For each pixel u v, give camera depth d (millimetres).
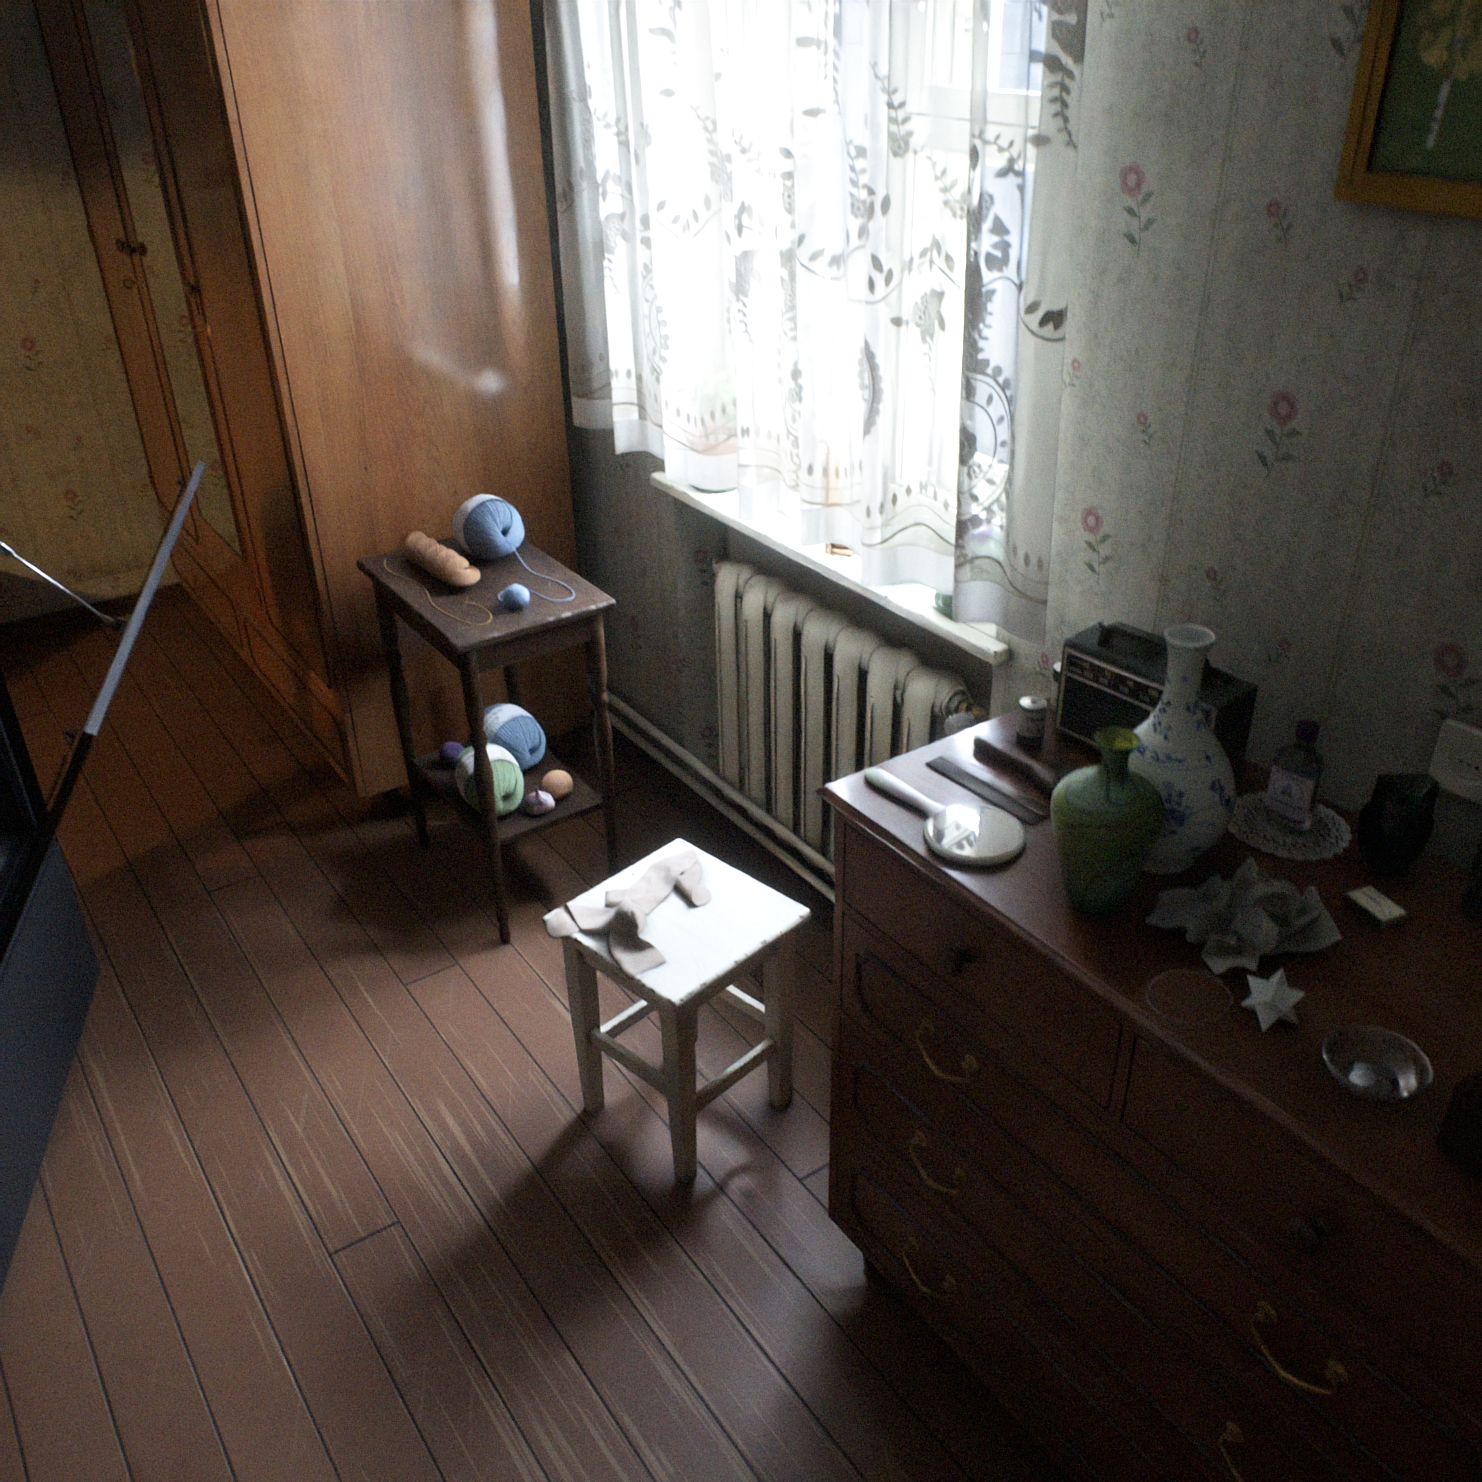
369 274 2619
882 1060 1763
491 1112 2387
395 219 2604
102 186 3394
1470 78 1301
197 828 3185
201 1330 2020
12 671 3909
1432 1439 1170
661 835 3120
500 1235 2158
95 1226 2190
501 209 2712
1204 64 1536
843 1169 1951
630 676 3279
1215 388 1654
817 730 2643
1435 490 1461
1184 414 1703
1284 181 1499
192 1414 1904
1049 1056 1461
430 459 2847
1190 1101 1296
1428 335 1417
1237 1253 1305
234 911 2905
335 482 2751
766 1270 2091
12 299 3725
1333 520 1574
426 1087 2443
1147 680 1606
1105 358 1781
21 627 4078
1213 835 1434
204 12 2308
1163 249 1656
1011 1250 1641
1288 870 1488
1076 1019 1403
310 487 2727
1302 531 1613
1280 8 1444
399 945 2794
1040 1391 1684
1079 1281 1541
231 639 3770
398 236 2621
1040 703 1701
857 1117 1867
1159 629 1844
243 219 2481
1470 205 1327
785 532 2532
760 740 2846
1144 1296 1449
